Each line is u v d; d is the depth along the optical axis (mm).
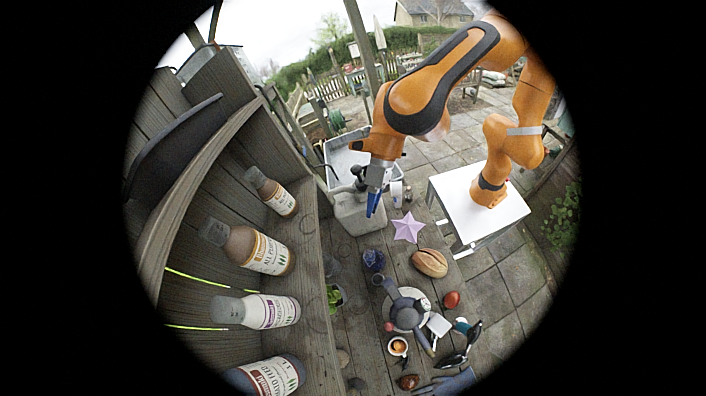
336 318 473
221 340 150
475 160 1649
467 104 2497
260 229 433
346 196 529
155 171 84
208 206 270
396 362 313
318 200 668
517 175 1294
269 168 481
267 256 266
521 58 2239
